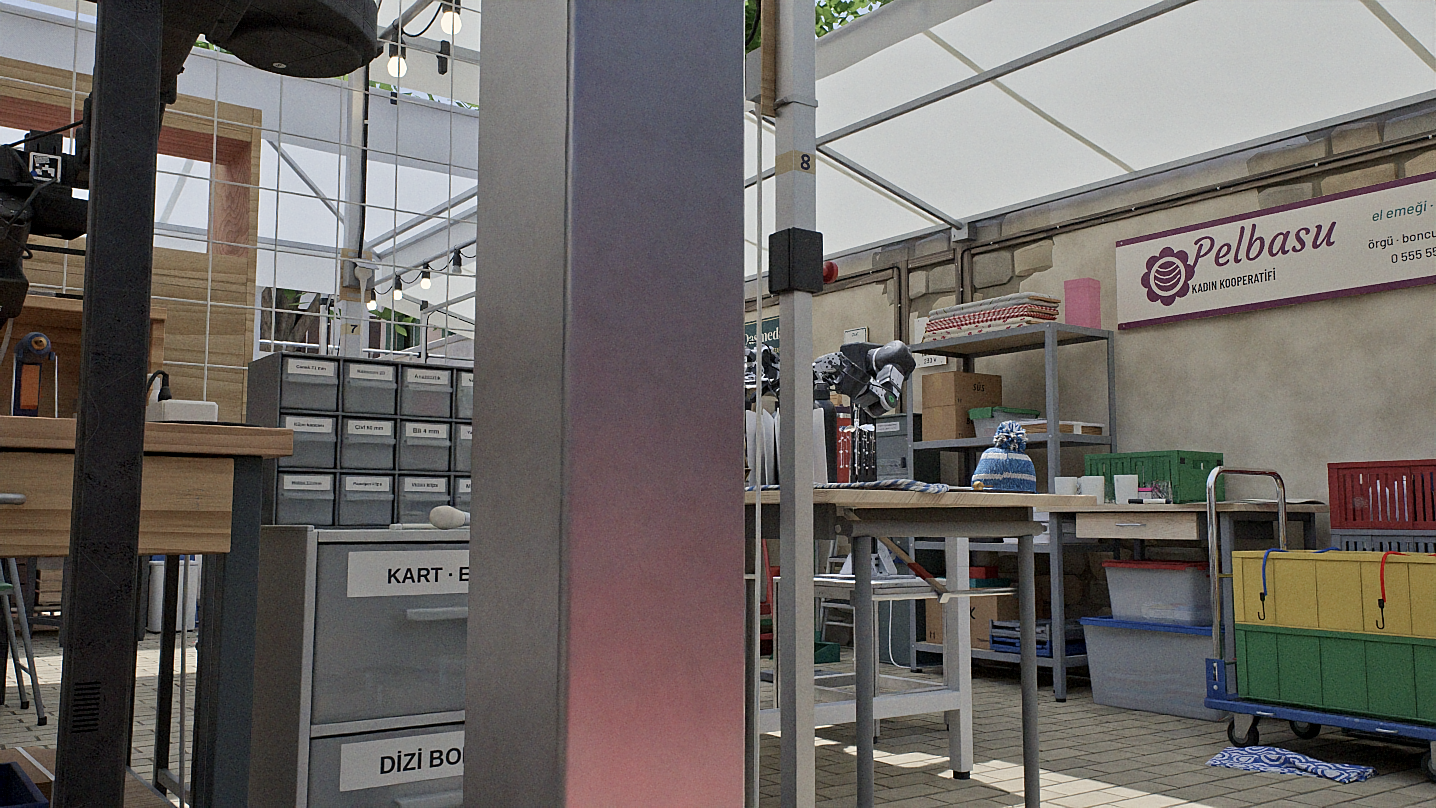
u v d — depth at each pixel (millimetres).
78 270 1867
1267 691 3429
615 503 167
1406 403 4114
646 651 169
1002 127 4809
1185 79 4239
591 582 164
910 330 6027
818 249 1563
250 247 1954
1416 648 3121
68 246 1861
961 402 5188
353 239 2969
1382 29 3797
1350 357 4269
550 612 164
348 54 972
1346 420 4265
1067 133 4754
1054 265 5333
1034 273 5422
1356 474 3766
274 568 1369
